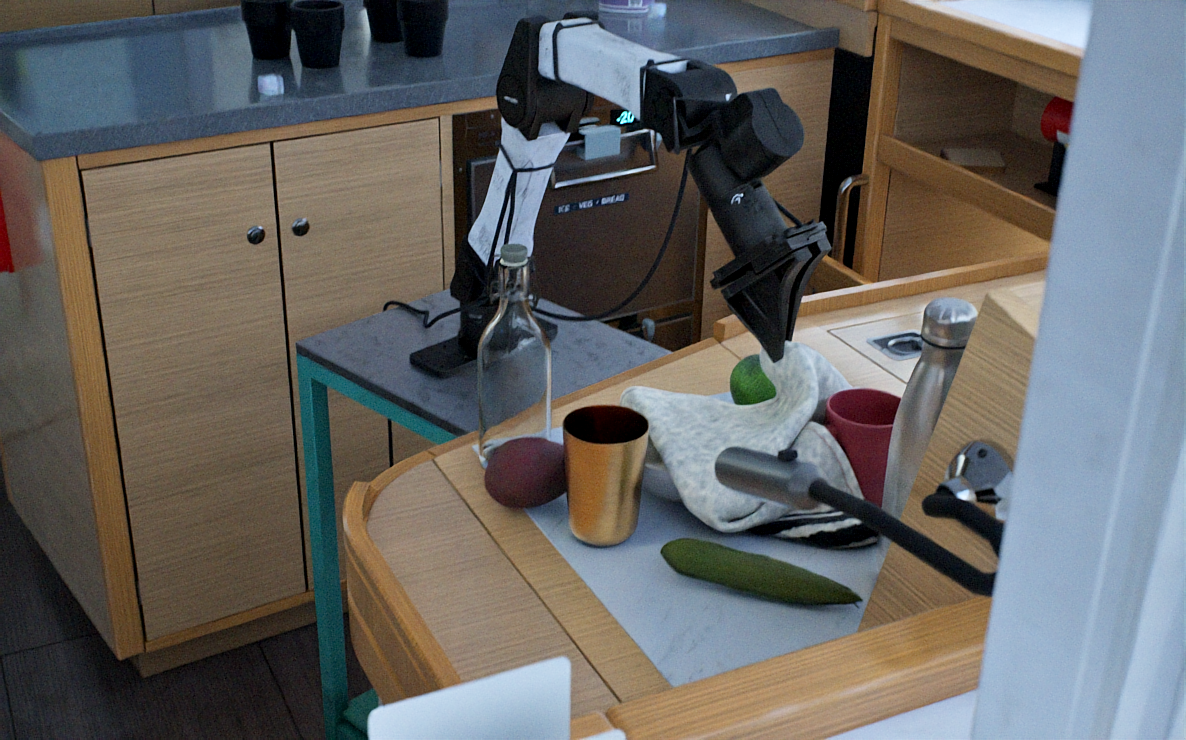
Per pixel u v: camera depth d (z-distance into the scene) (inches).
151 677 93.80
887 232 106.19
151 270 81.70
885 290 73.31
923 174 98.32
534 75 60.26
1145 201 15.69
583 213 96.14
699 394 63.44
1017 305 33.05
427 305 76.87
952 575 31.21
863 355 67.61
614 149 94.08
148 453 85.88
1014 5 100.84
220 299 84.68
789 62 101.53
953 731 31.06
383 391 68.14
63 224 78.02
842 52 131.09
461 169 90.13
